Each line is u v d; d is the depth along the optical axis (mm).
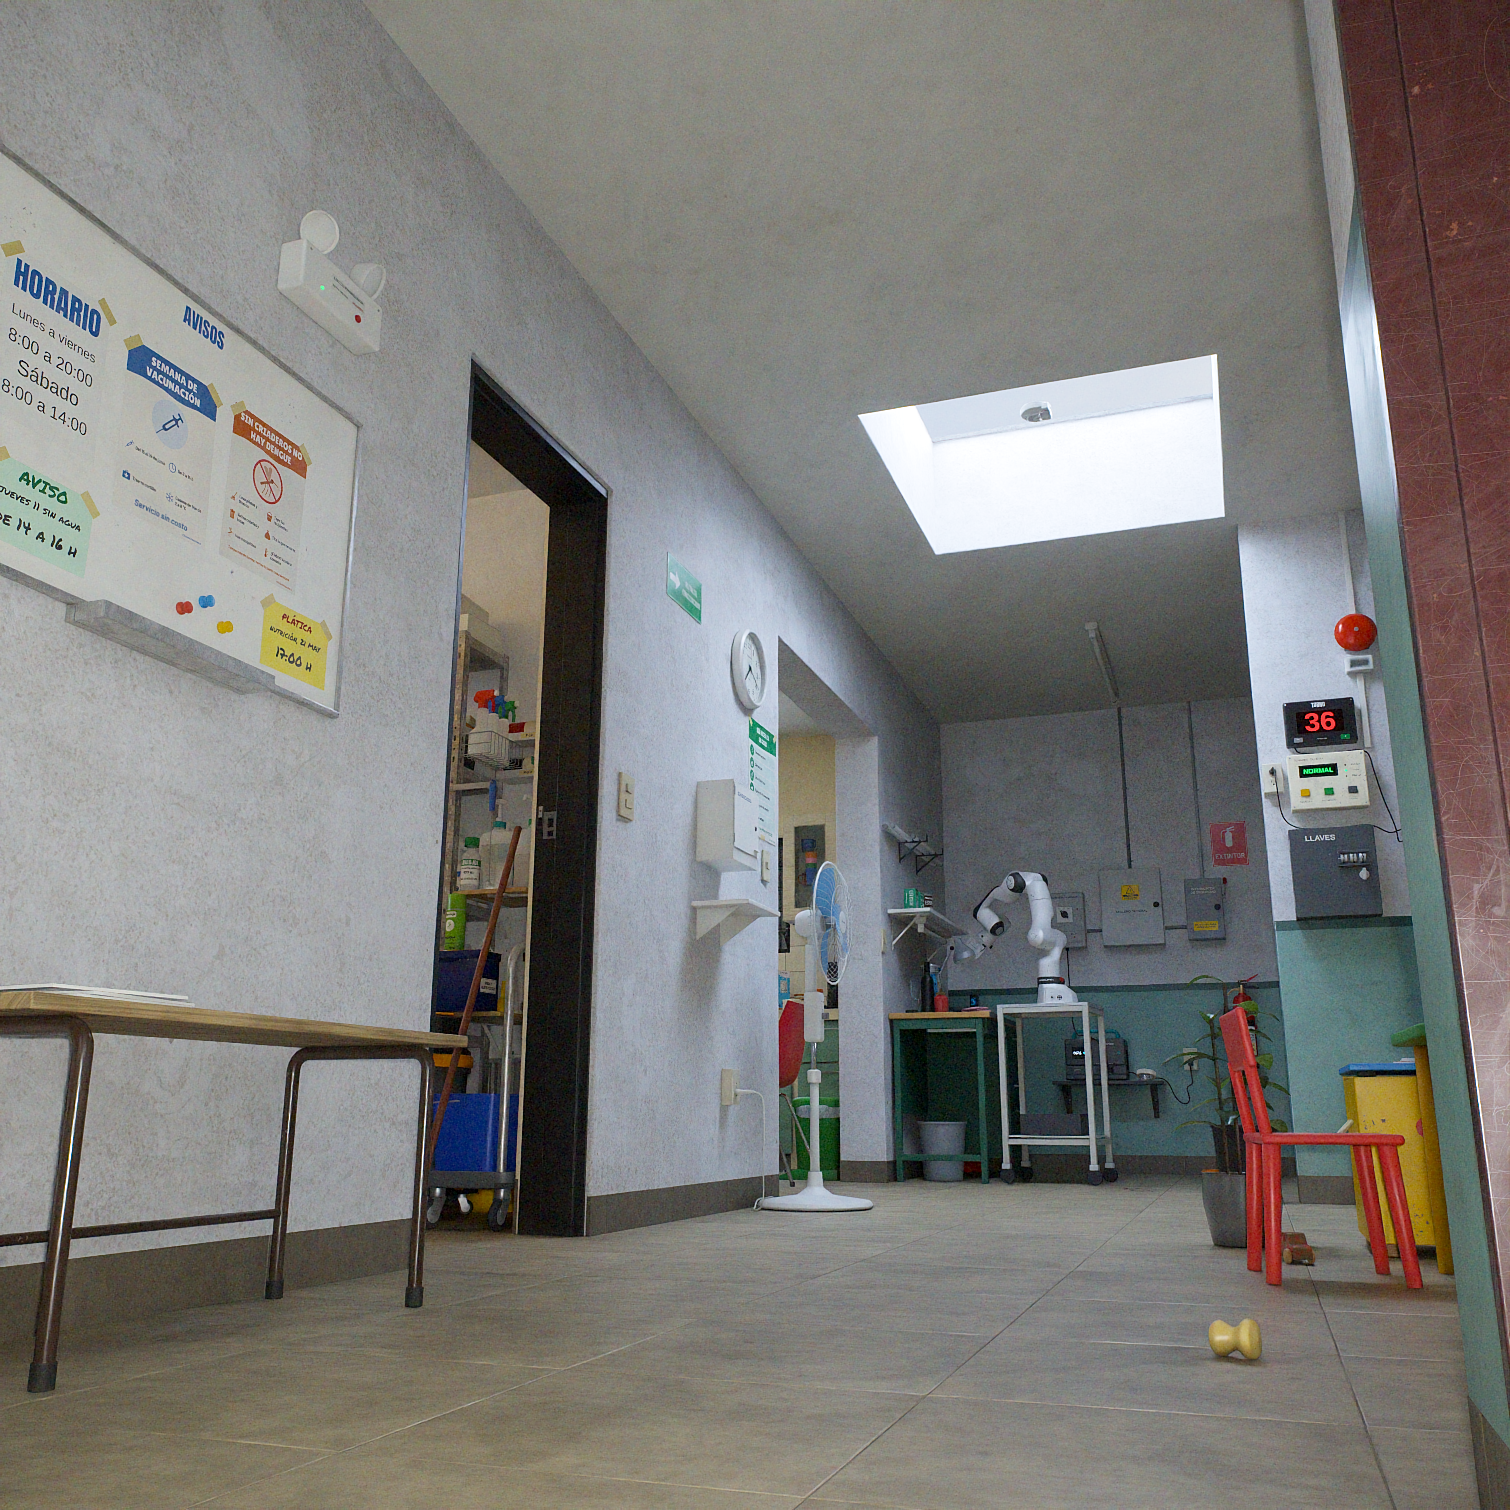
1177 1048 7654
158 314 2321
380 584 2901
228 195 2537
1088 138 3434
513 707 4967
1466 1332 1031
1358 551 5481
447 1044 2384
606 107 3334
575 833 3832
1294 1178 7057
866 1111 6558
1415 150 1023
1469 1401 1042
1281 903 5261
